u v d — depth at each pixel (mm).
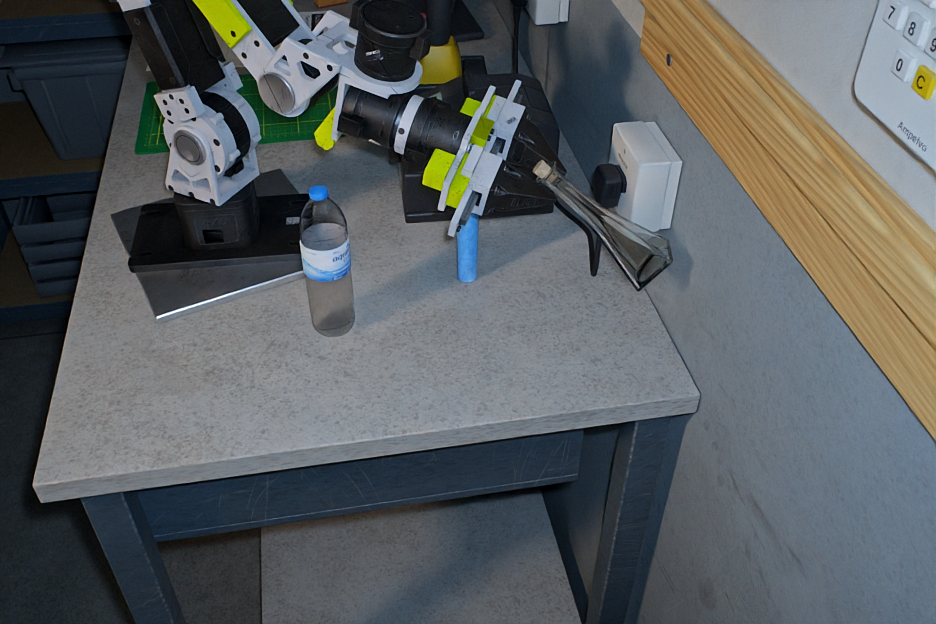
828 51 623
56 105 1948
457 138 841
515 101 908
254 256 1048
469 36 1529
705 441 920
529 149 869
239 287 1020
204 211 1022
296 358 949
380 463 971
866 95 537
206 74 951
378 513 1582
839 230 596
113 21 1814
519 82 916
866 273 587
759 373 783
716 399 881
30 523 1864
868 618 656
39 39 1810
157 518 962
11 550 1815
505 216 1149
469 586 1473
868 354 617
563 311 1009
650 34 906
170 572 1778
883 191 564
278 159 1250
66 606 1721
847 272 608
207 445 858
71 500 1909
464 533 1551
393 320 996
